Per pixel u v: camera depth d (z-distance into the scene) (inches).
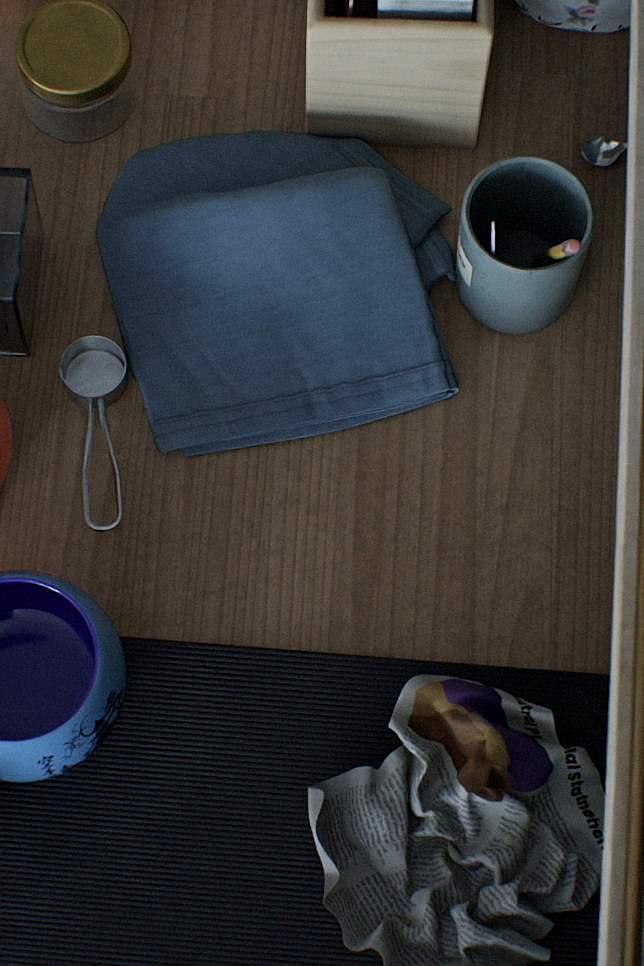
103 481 50.41
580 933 47.02
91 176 52.92
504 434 50.90
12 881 47.24
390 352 50.99
